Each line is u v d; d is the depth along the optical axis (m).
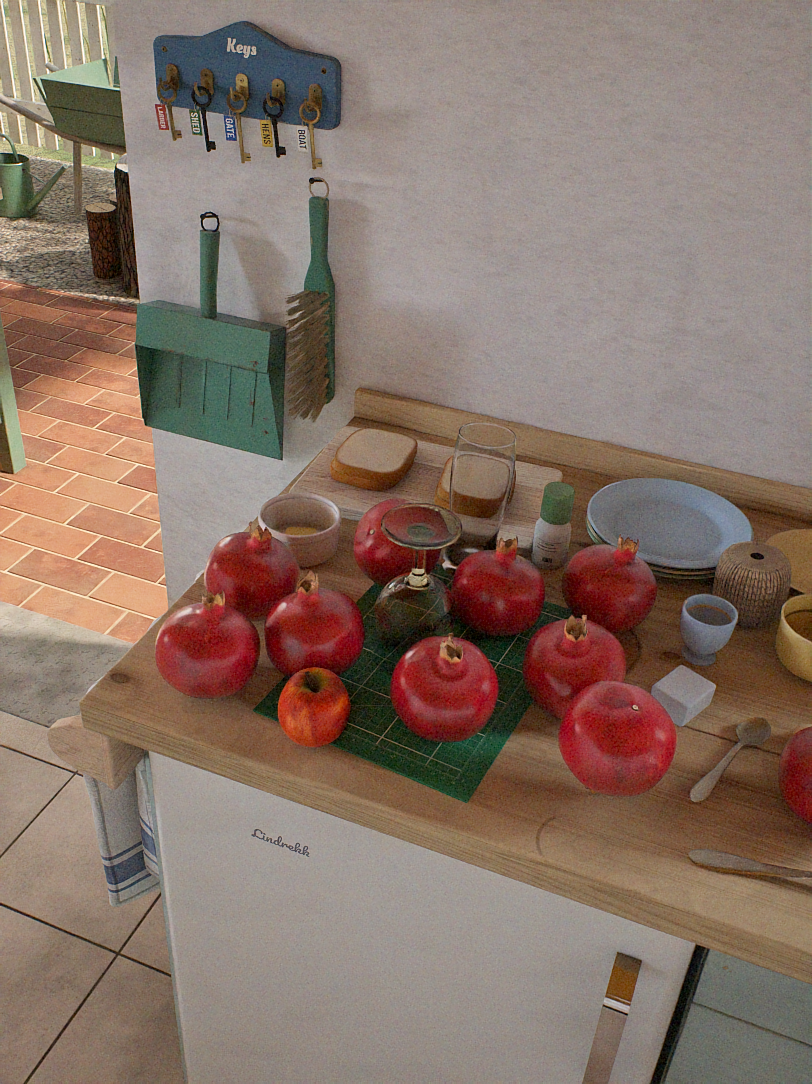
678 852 0.889
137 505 2.898
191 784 1.053
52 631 2.443
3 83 5.370
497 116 1.227
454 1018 1.087
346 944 1.092
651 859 0.882
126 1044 1.648
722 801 0.937
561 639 0.985
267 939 1.143
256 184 1.387
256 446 1.554
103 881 1.891
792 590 1.201
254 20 1.278
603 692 0.888
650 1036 0.984
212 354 1.476
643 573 1.088
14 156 4.657
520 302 1.333
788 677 1.079
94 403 3.360
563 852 0.883
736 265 1.212
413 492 1.301
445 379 1.430
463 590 1.066
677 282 1.247
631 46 1.137
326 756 0.960
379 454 1.321
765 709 1.038
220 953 1.194
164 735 0.979
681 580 1.207
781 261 1.191
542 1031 1.042
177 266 1.499
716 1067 1.033
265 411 1.531
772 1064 1.000
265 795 1.017
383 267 1.379
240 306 1.493
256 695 1.021
